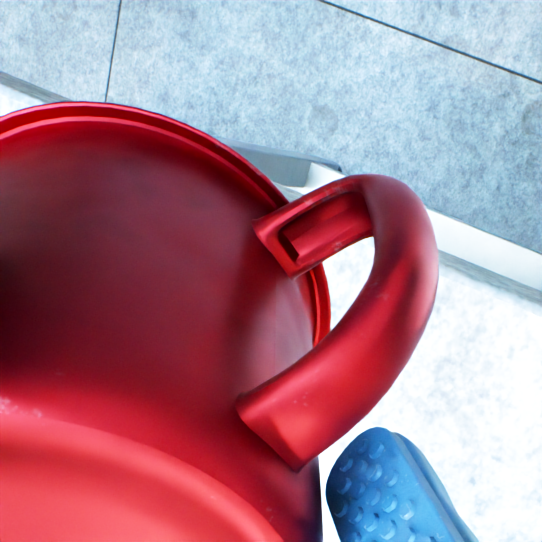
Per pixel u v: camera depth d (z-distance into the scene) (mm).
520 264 831
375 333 80
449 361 268
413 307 84
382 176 104
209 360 81
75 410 66
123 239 90
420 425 281
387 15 927
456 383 270
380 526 95
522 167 952
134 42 1029
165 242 94
